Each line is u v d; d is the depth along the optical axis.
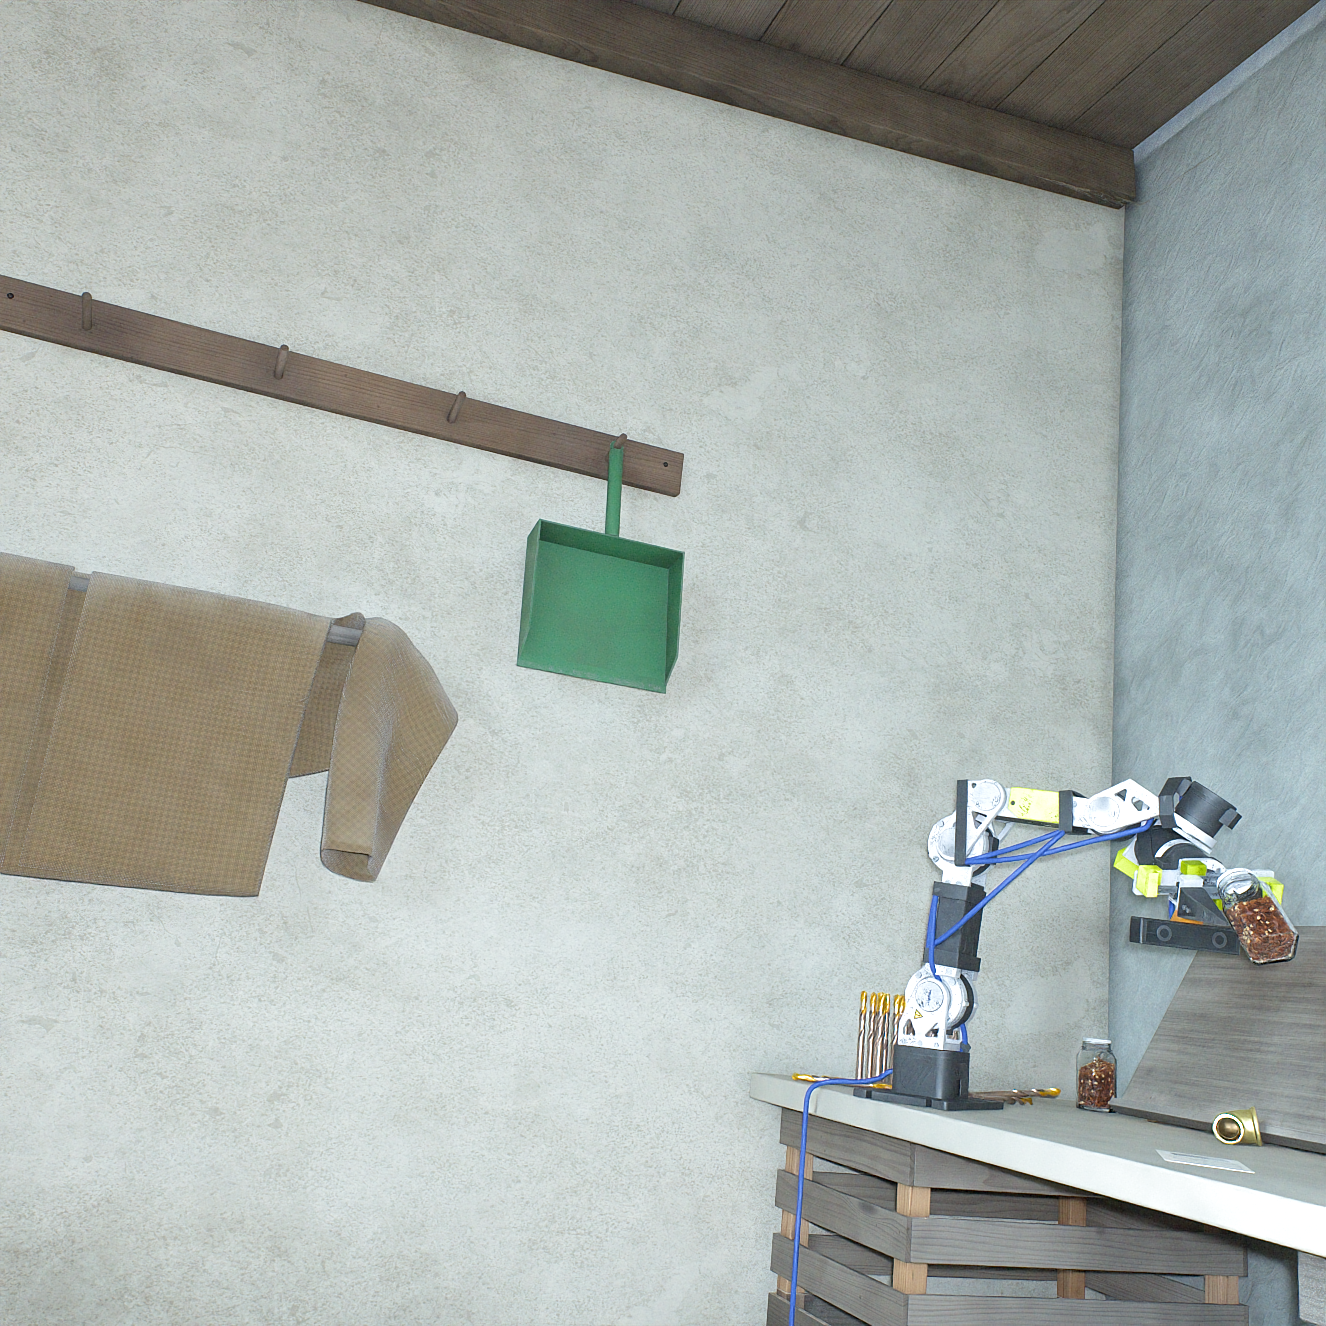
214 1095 1.659
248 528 1.807
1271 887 1.475
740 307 2.180
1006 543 2.297
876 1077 1.692
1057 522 2.348
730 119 2.244
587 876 1.896
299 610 1.716
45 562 1.610
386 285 1.951
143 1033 1.642
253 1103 1.674
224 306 1.854
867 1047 2.013
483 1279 1.739
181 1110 1.642
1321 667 1.912
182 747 1.612
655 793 1.960
